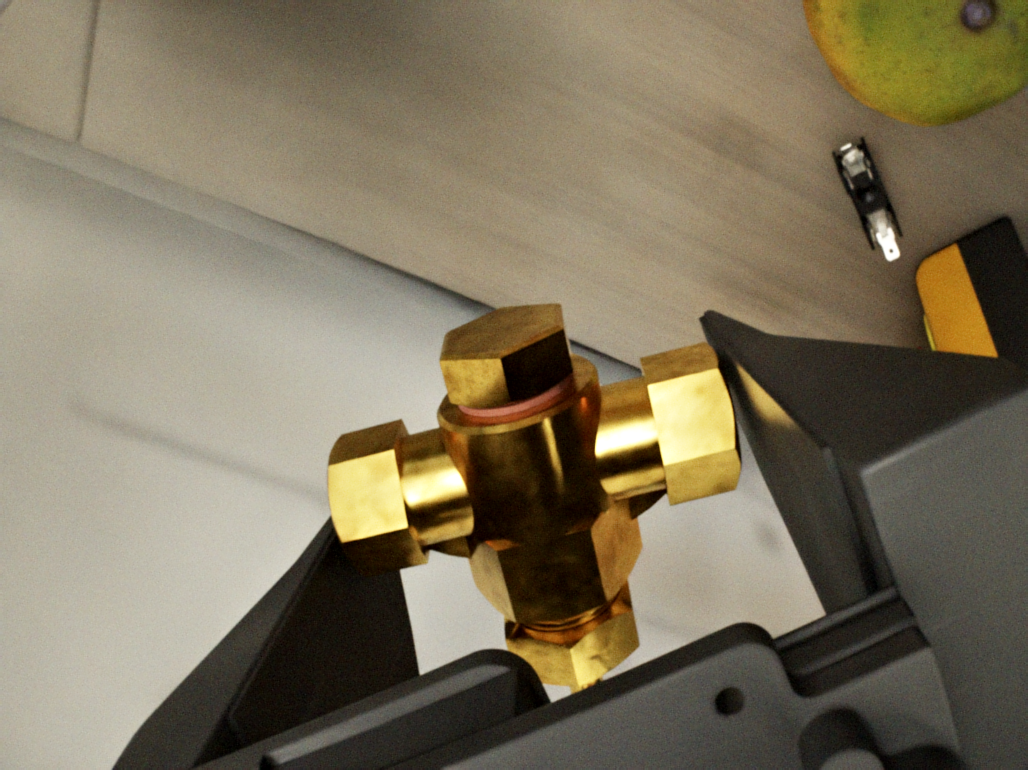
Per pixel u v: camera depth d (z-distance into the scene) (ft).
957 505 0.284
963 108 0.784
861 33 0.768
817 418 0.328
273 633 0.412
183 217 1.175
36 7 0.975
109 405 0.982
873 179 1.064
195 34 1.001
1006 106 0.992
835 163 1.047
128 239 1.117
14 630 0.810
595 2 0.955
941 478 0.281
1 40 1.005
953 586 0.292
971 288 1.070
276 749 0.308
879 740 0.243
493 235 1.187
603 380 1.351
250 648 0.406
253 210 1.178
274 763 0.310
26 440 0.916
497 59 1.011
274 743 0.313
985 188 1.074
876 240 1.096
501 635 1.042
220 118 1.080
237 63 1.027
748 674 0.239
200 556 0.936
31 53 1.018
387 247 1.210
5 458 0.895
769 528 1.333
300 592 0.445
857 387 0.334
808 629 0.267
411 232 1.191
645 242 1.179
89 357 1.003
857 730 0.232
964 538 0.287
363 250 1.216
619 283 1.230
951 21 0.722
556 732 0.248
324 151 1.109
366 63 1.022
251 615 0.445
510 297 1.259
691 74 1.007
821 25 0.804
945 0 0.712
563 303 1.261
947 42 0.733
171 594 0.900
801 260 1.180
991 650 0.298
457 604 1.039
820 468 0.325
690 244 1.176
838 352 0.372
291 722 0.393
